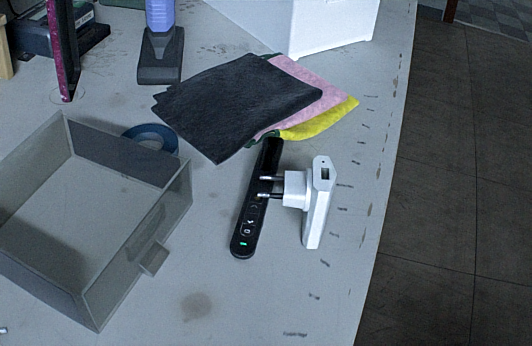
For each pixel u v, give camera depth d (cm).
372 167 46.2
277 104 48.3
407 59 64.6
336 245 38.2
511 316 111.3
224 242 37.9
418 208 145.2
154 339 30.2
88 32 61.9
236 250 35.8
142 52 55.1
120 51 61.3
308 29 59.7
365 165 46.4
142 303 32.5
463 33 257.2
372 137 50.0
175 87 53.4
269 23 61.9
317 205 34.5
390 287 120.9
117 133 47.8
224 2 70.1
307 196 34.8
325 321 32.4
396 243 133.5
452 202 147.8
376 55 64.7
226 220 39.8
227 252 37.1
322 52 64.1
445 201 148.1
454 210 144.9
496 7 303.1
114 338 29.9
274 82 52.3
